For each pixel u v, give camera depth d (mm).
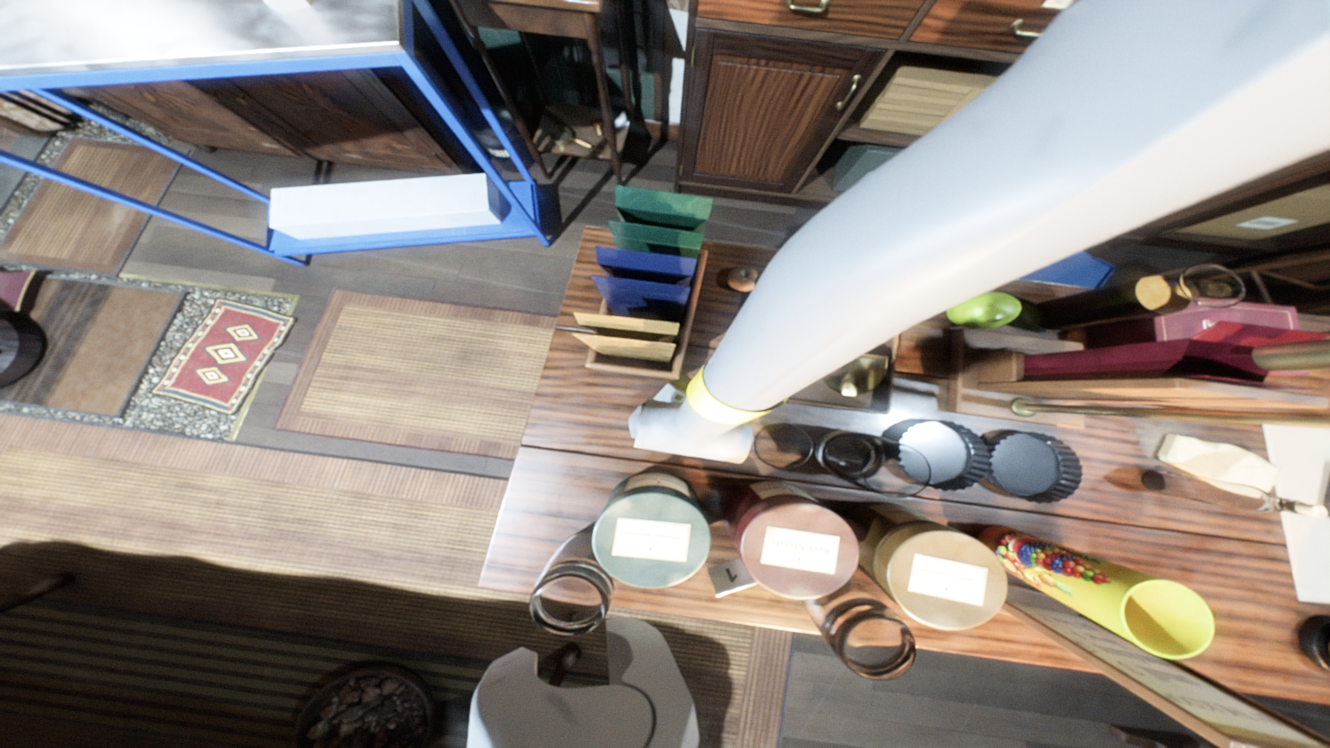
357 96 1050
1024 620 325
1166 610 281
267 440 1273
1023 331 433
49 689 1108
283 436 1277
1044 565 318
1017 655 364
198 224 1067
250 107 1159
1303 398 244
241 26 595
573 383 414
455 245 1433
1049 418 395
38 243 1407
